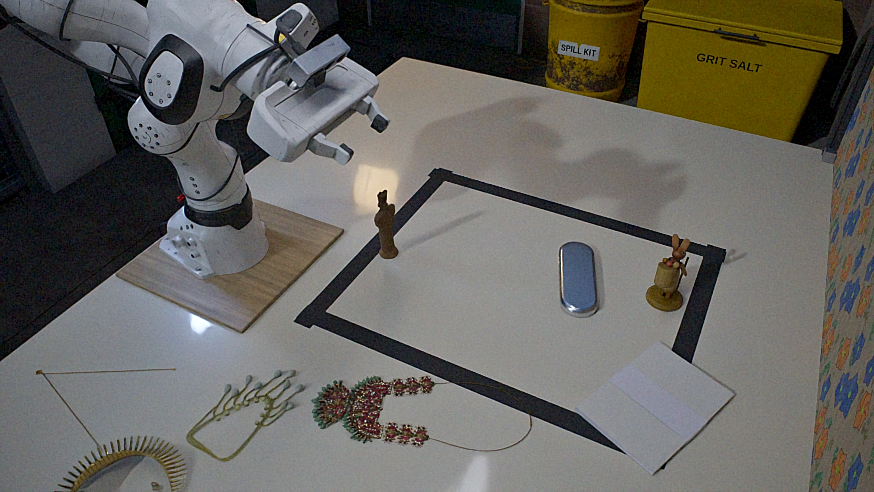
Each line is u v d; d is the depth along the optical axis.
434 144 1.602
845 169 1.359
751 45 2.615
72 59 0.880
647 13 2.713
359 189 1.454
